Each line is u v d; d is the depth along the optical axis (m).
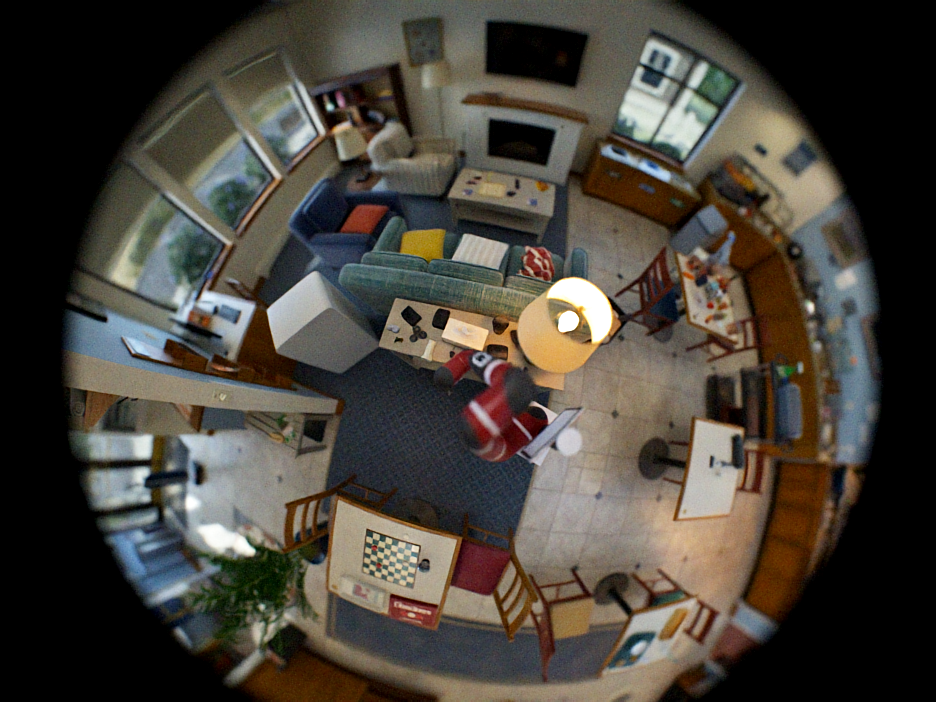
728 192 1.529
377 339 1.993
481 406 0.511
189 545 1.296
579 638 1.216
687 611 0.663
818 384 0.919
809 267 1.063
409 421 1.884
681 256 1.450
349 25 0.867
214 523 1.485
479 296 1.222
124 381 0.264
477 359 0.727
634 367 1.965
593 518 1.619
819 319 1.041
